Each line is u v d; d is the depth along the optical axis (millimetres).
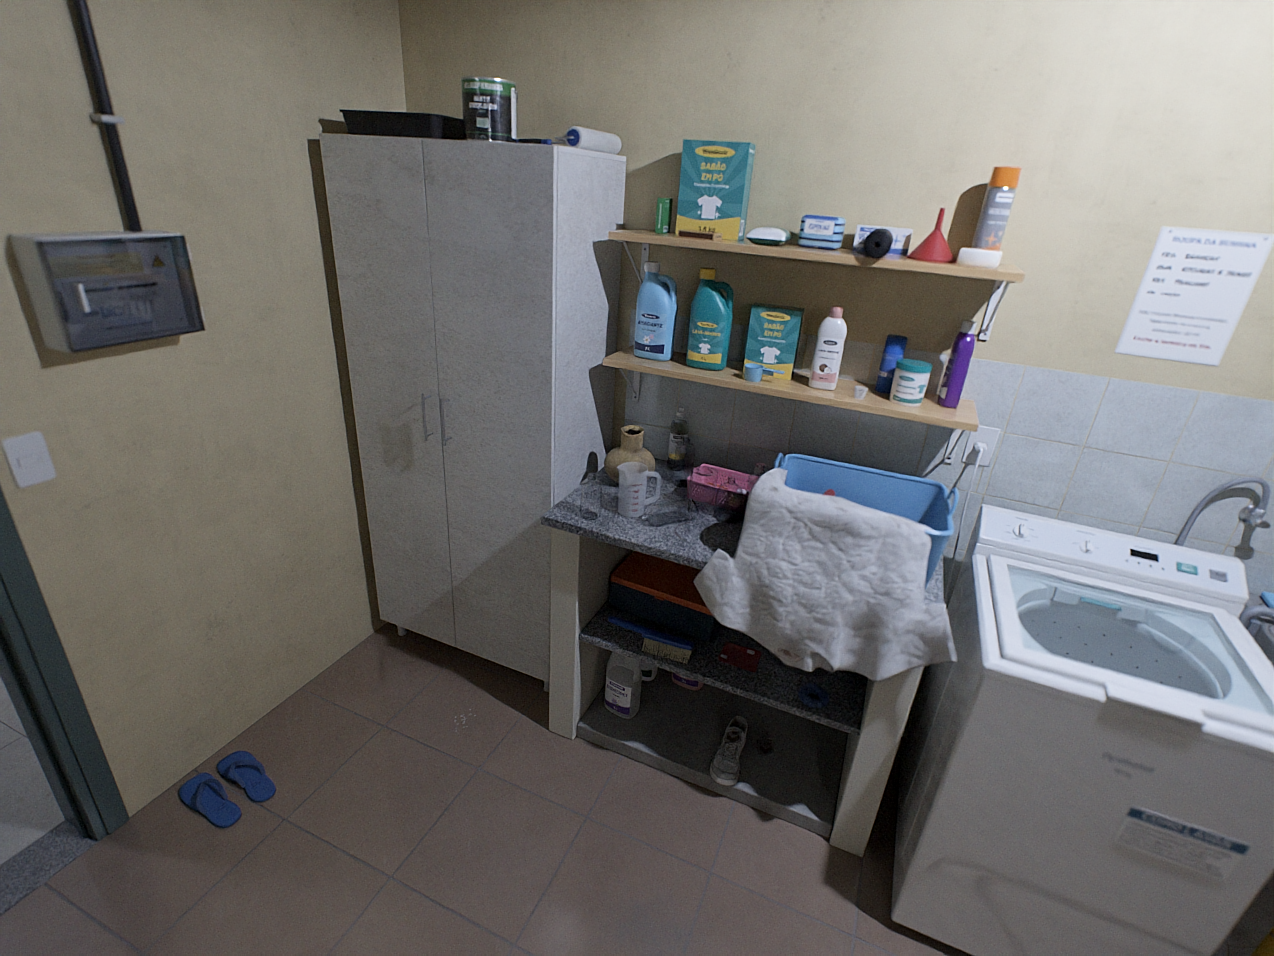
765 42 1725
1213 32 1388
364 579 2544
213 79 1629
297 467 2129
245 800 1930
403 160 1786
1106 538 1679
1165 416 1670
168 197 1594
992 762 1411
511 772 2084
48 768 1730
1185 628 1529
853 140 1726
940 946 1681
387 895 1706
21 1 1273
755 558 1628
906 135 1675
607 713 2264
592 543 1984
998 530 1737
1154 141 1489
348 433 2301
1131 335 1636
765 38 1722
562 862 1821
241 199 1762
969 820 1488
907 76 1629
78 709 1654
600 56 1905
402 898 1701
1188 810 1277
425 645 2615
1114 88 1483
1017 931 1547
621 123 1950
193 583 1880
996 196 1558
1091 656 1729
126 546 1684
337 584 2414
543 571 2138
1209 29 1389
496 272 1797
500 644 2355
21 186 1334
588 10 1872
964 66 1577
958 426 1651
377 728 2211
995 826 1466
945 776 1473
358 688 2374
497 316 1848
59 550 1544
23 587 1485
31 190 1350
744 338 2037
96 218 1466
